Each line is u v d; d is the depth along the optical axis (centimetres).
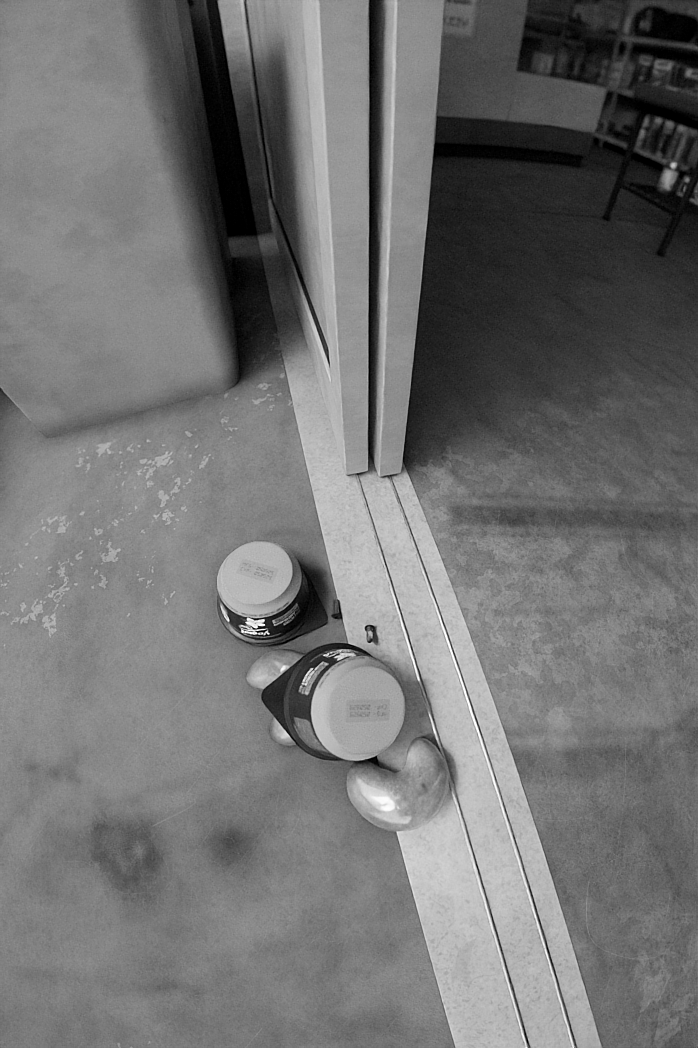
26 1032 19.5
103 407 54.6
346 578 42.9
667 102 66.7
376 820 28.5
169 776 32.9
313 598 41.8
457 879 28.4
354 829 30.9
